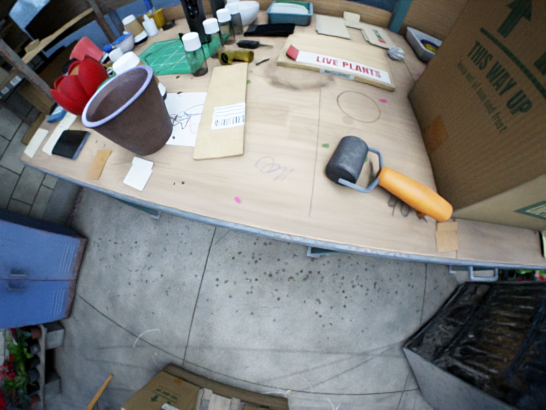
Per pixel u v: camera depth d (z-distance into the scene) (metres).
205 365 0.805
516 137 0.075
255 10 0.362
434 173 0.204
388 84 0.264
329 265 0.984
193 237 1.103
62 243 0.887
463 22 0.101
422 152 0.221
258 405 0.617
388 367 0.699
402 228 0.185
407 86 0.280
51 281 0.772
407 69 0.305
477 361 0.301
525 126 0.064
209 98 0.280
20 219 0.645
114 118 0.153
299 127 0.247
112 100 0.205
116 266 1.054
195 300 0.960
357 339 0.803
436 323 0.692
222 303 0.948
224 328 0.892
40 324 0.676
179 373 0.739
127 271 1.039
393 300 0.859
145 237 1.122
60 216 1.135
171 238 1.109
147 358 0.814
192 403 0.557
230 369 0.793
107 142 0.276
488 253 0.152
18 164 0.706
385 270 0.934
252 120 0.258
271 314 0.910
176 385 0.622
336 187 0.211
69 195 1.215
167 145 0.255
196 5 0.274
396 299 0.858
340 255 0.999
